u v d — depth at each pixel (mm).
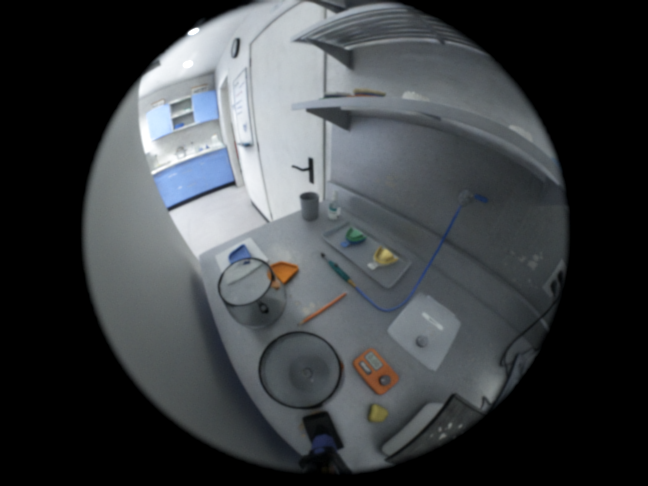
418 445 68
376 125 450
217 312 353
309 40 263
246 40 682
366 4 144
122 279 113
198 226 2101
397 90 339
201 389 145
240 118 1414
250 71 867
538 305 176
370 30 201
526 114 97
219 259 486
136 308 121
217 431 79
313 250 540
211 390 167
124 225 154
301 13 296
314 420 172
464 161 302
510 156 198
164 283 246
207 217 2286
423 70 249
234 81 1173
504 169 223
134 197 208
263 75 776
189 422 53
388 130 428
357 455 107
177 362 144
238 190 3028
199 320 327
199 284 479
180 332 211
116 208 132
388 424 165
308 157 814
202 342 271
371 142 496
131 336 80
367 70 359
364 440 141
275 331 333
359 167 588
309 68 509
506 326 265
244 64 889
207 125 2542
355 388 238
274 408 198
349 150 586
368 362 266
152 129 1584
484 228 319
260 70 772
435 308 361
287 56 545
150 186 311
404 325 336
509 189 229
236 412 168
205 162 2550
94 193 60
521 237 230
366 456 101
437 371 239
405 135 396
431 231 463
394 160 464
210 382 186
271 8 305
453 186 354
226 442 64
